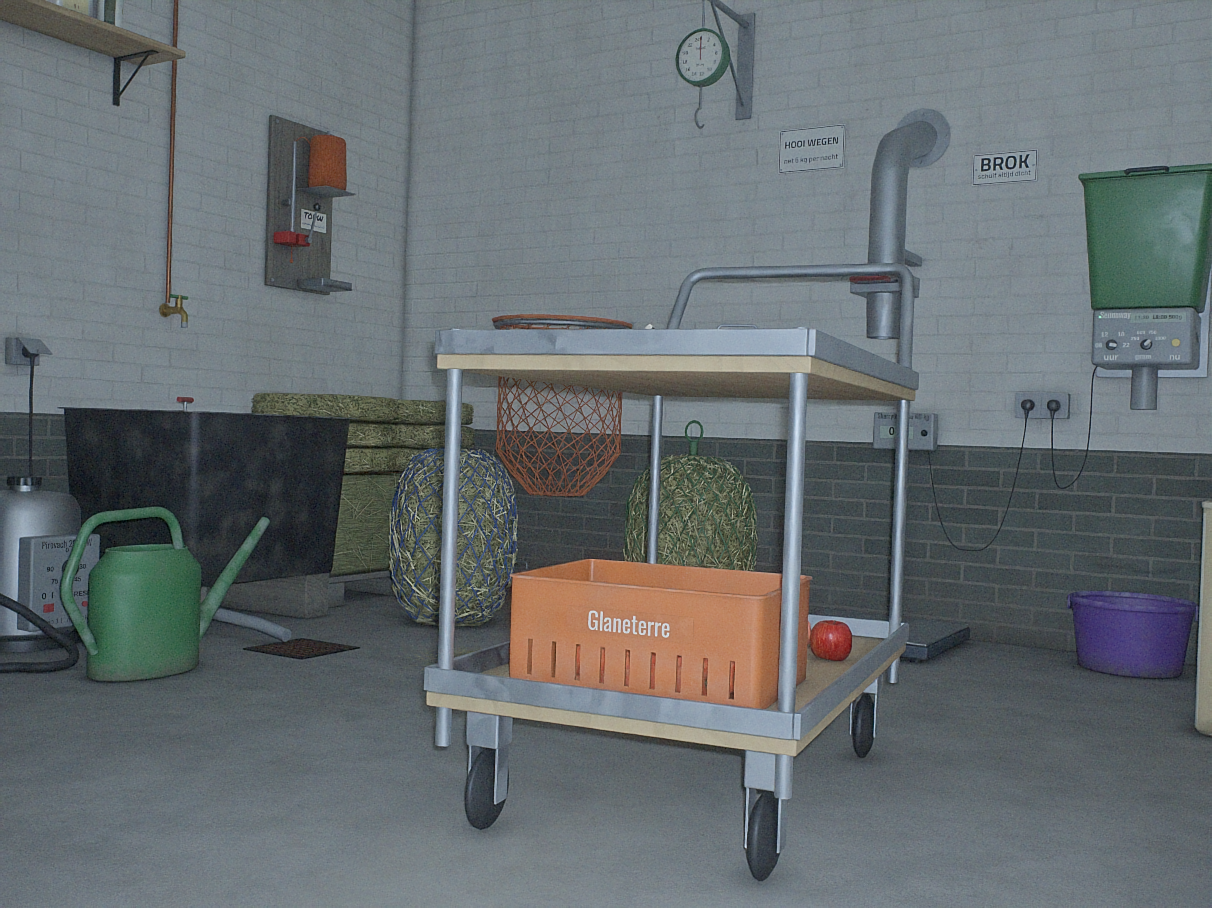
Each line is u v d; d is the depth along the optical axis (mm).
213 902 1505
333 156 4408
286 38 4392
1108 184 3328
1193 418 3468
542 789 2033
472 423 4828
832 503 4037
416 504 3608
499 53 4760
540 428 4655
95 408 3478
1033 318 3699
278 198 4363
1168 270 3268
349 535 4079
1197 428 3462
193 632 2900
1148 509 3529
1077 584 3632
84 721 2382
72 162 3666
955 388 3823
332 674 2918
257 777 2045
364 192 4778
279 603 3799
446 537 1756
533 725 2477
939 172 3851
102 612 2733
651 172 4400
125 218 3835
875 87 3961
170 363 4008
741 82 4204
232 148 4197
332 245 4637
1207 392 3449
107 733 2297
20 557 3031
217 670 2918
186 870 1610
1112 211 3328
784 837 1649
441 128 4912
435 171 4928
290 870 1623
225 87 4160
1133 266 3312
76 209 3684
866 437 3976
